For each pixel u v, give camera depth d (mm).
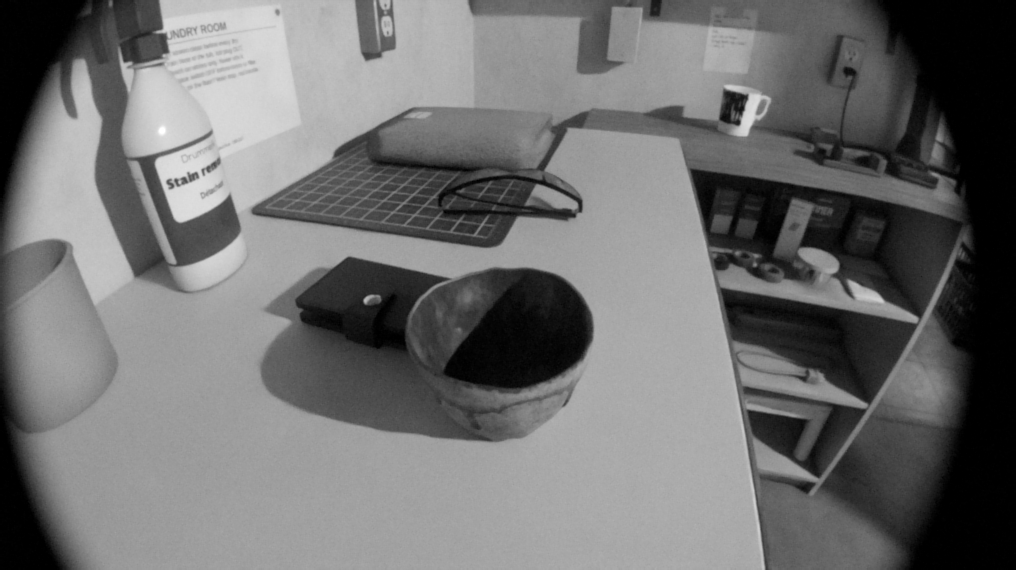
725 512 193
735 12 878
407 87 811
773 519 1085
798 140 892
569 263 377
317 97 576
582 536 187
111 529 181
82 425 231
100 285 341
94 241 330
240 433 232
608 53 976
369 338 281
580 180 542
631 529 189
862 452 1231
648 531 188
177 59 368
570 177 551
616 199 492
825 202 947
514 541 186
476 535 188
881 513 1058
